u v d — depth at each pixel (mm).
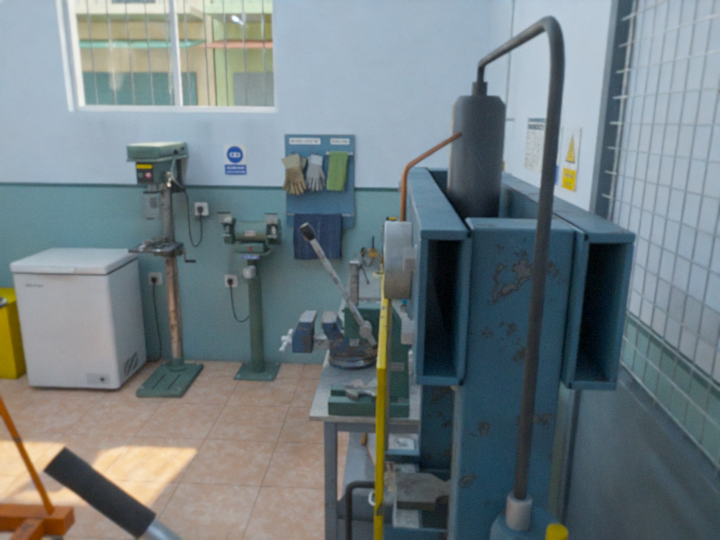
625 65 1462
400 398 1738
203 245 4044
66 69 3822
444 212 652
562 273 568
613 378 577
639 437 1258
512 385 601
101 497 566
